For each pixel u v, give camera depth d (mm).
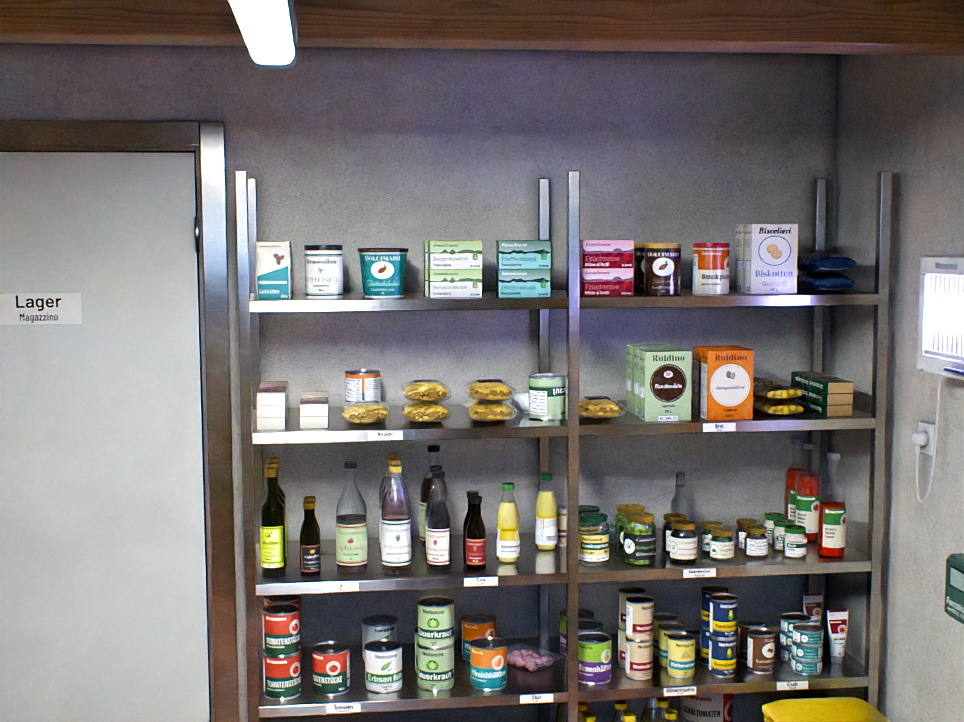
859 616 3710
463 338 3743
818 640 3499
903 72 3371
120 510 3667
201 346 3648
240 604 3738
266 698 3351
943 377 3181
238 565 3726
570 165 3731
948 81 3130
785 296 3357
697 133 3770
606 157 3743
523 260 3291
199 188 3603
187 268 3623
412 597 3801
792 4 2680
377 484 3754
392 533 3331
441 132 3675
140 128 3553
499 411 3343
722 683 3445
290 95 3611
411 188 3680
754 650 3522
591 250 3311
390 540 3333
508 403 3754
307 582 3276
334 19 2565
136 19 2517
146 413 3649
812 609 3762
